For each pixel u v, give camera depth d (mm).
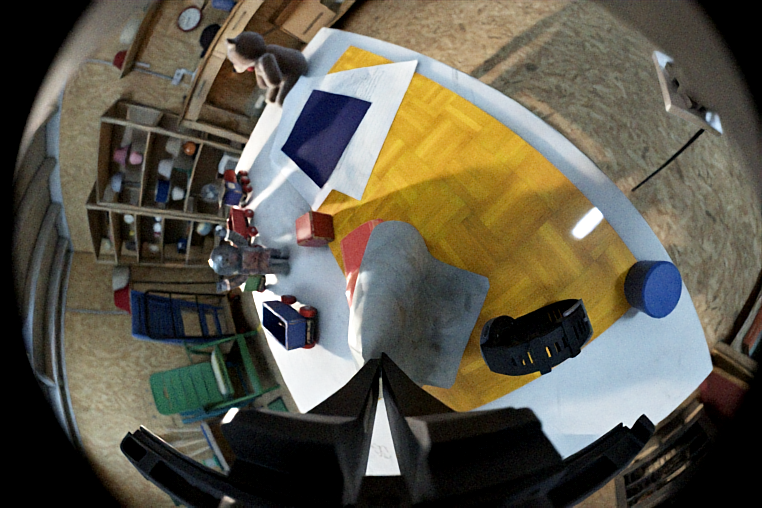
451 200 215
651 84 338
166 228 1929
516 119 183
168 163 1300
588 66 494
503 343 143
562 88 569
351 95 315
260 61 328
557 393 140
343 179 300
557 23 533
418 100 245
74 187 618
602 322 127
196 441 954
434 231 223
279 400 1457
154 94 954
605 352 122
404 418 54
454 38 824
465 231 205
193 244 2381
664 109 324
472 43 771
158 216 1467
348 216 292
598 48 450
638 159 424
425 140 236
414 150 243
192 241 2348
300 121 397
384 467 230
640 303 90
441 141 225
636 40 320
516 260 177
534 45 612
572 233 151
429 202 228
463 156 210
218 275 2561
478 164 201
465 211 206
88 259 1033
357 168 289
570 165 155
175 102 1168
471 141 206
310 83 398
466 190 207
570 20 493
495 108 195
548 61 587
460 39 806
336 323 296
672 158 166
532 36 611
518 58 657
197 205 2074
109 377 688
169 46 756
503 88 700
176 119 1274
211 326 2214
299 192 367
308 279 338
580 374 132
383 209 260
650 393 81
